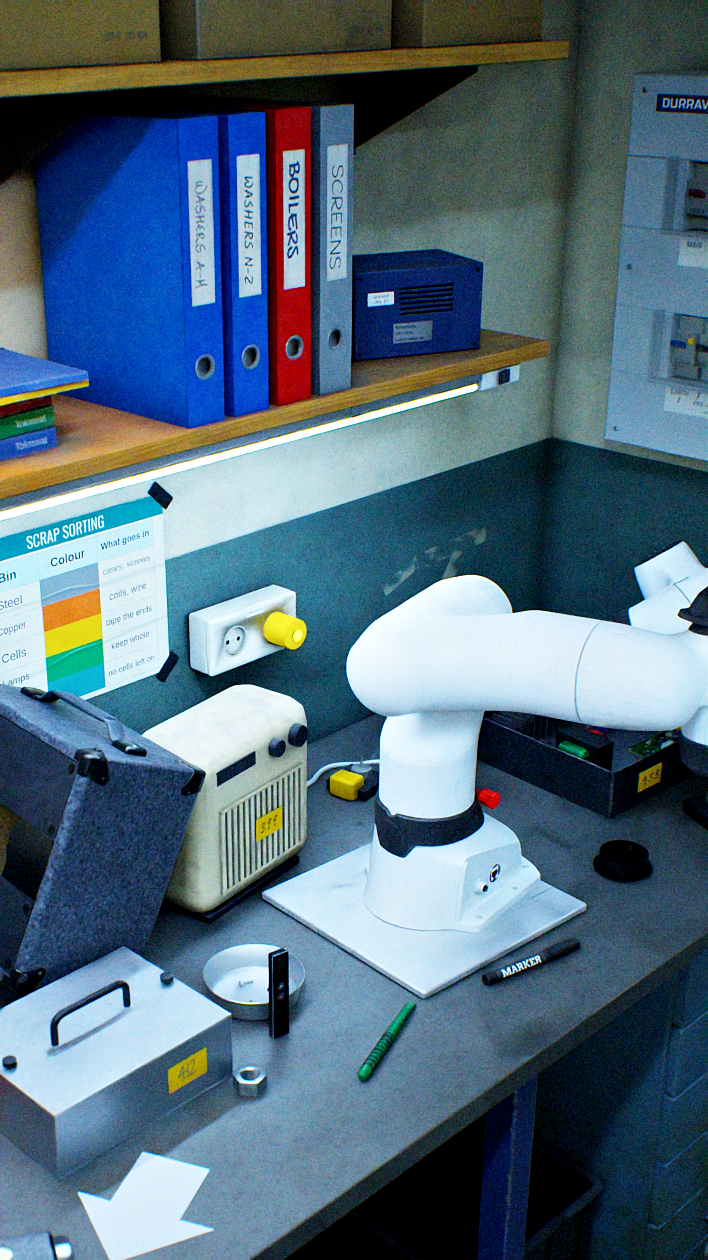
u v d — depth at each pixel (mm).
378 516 2231
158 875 1670
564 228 2331
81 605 1891
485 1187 1746
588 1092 2140
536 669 1593
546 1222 2213
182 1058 1515
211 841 1778
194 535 1989
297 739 1843
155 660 2006
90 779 1564
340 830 2033
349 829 2035
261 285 1599
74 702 1698
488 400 2328
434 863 1773
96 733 1677
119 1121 1477
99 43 1388
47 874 1578
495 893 1848
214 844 1783
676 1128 2082
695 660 1551
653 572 2034
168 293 1548
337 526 2176
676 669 1533
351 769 2133
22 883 1717
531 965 1733
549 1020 1655
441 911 1789
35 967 1598
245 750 1786
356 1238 2097
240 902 1873
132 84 1407
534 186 2253
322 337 1683
